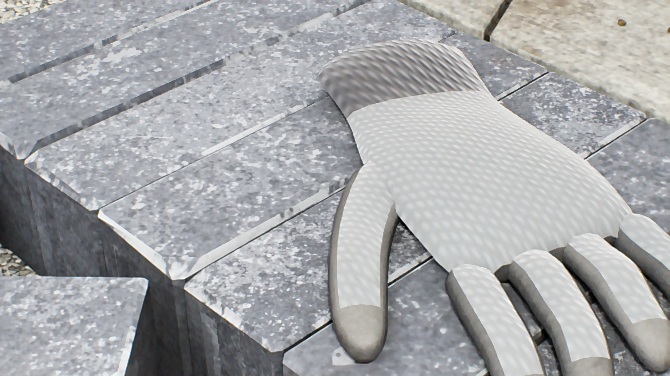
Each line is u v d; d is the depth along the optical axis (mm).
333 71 564
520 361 396
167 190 512
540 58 610
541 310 418
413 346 430
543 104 567
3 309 449
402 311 446
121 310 448
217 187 513
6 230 596
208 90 581
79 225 520
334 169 524
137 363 441
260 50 614
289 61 604
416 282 459
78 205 511
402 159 491
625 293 418
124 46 619
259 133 549
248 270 466
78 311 447
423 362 423
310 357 426
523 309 446
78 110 567
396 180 482
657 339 401
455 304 429
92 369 422
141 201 505
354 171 499
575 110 562
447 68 565
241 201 505
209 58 608
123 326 440
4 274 596
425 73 559
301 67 599
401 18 642
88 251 524
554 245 449
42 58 609
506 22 640
